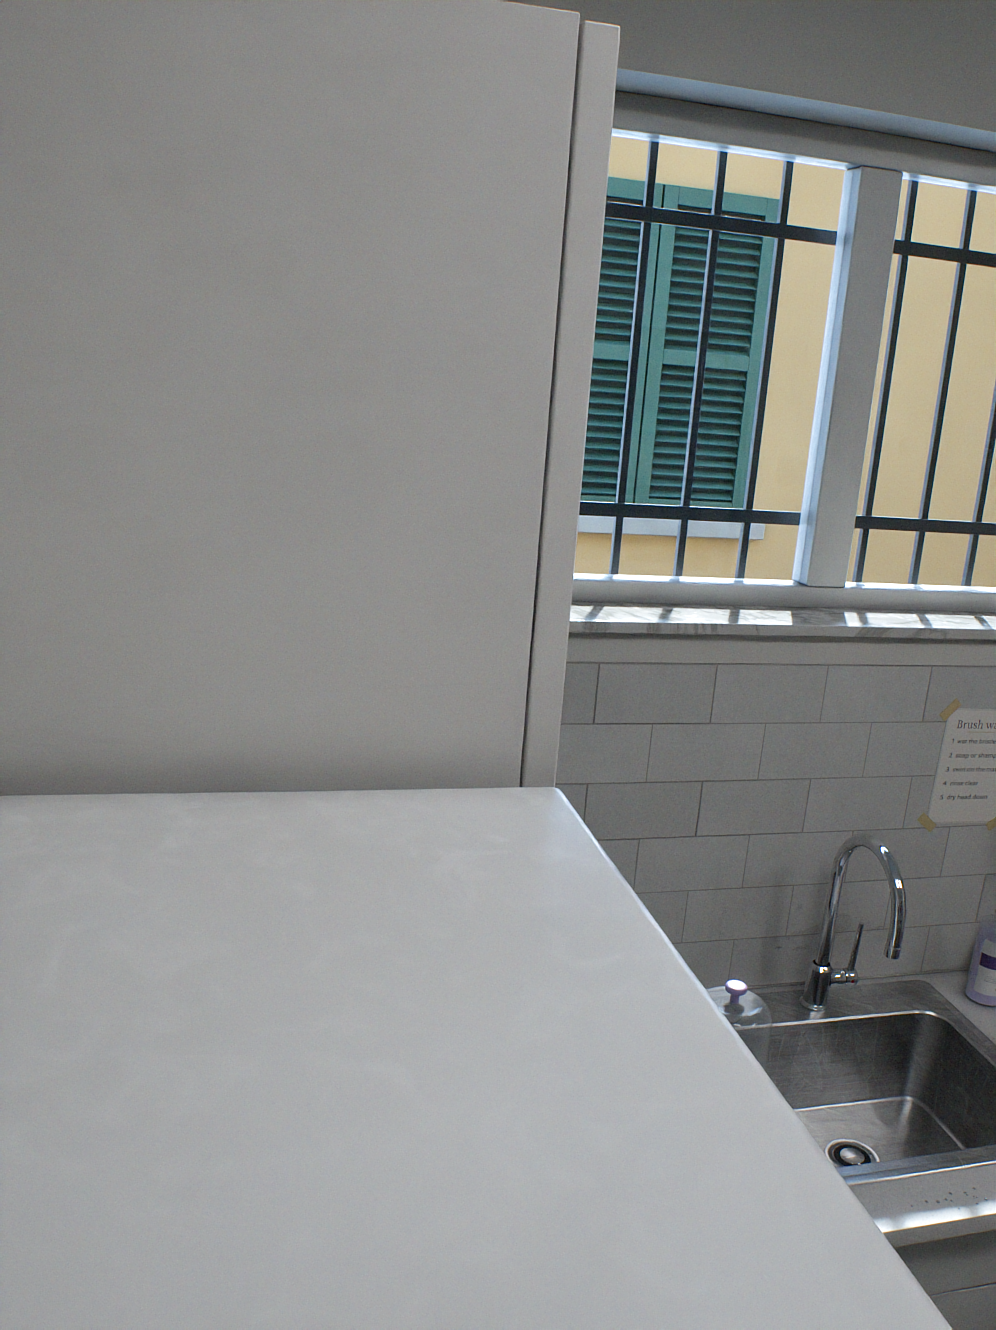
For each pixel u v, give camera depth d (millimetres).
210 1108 310
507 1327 245
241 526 518
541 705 581
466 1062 341
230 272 486
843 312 1839
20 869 437
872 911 2035
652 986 391
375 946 404
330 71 473
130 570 512
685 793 1870
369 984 379
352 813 517
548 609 567
